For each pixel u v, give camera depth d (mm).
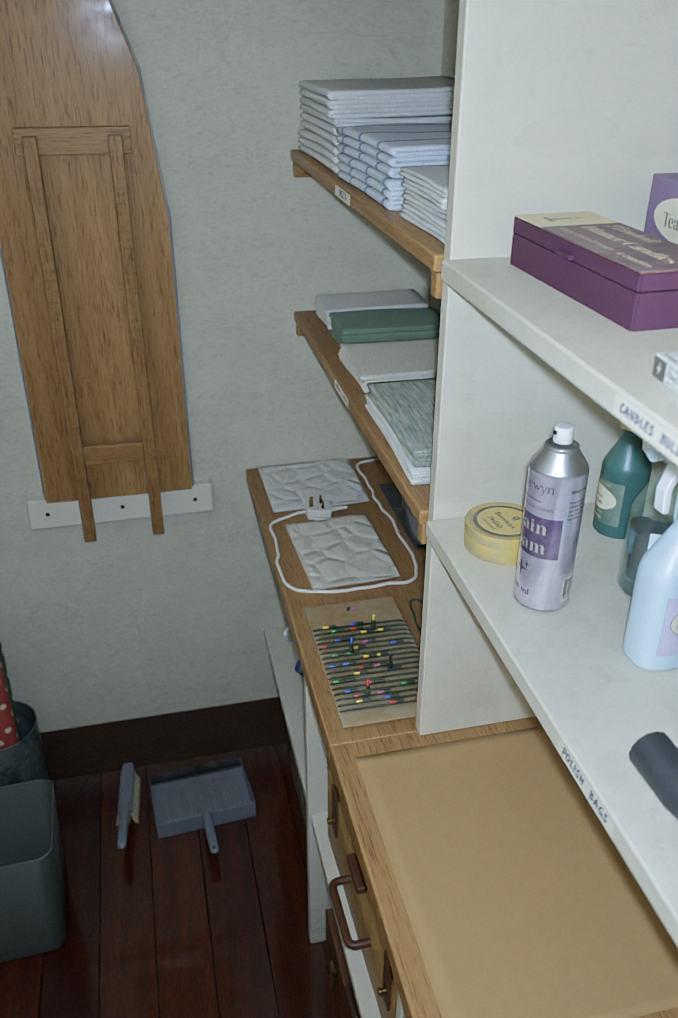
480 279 865
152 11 1551
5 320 1742
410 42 1670
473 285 855
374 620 1454
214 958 1887
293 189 1749
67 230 1639
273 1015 1780
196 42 1589
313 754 1650
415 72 1698
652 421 574
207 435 1957
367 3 1622
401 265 1874
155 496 1891
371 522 1804
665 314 722
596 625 904
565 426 848
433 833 1117
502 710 1281
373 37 1652
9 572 2006
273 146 1703
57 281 1638
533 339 736
